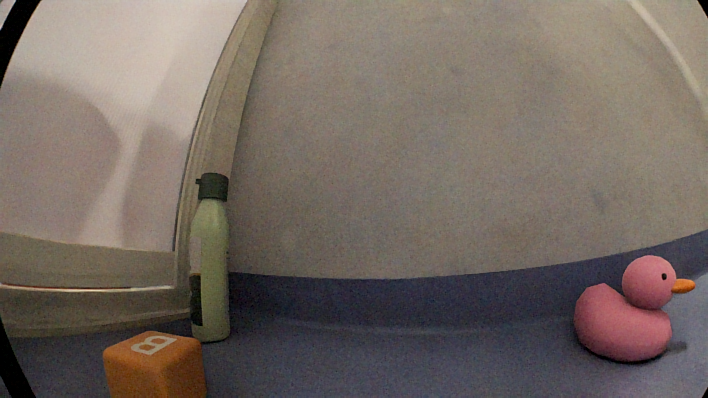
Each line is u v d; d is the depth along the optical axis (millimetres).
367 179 246
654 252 135
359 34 309
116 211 150
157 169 199
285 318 231
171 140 217
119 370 50
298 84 315
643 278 73
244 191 294
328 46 321
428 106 247
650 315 66
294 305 233
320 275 236
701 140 121
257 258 263
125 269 149
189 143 244
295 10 388
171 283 199
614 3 197
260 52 376
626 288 84
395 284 210
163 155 207
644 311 70
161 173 204
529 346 130
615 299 93
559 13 225
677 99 143
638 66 173
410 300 203
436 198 221
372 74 280
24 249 56
